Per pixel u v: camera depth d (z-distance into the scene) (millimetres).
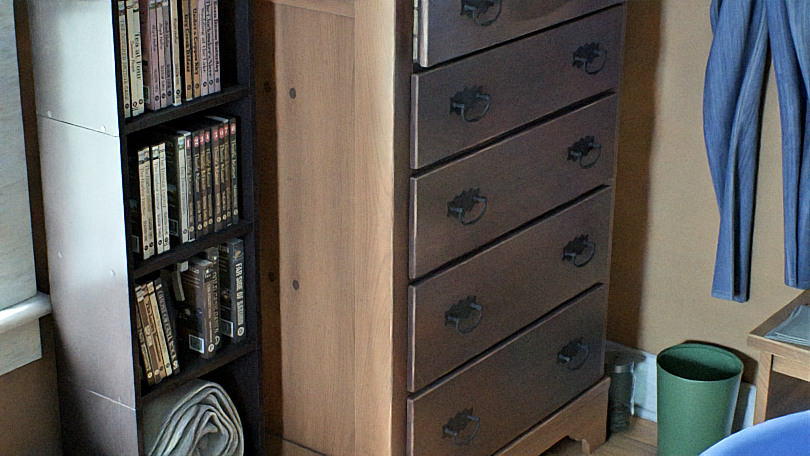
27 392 2645
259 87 2662
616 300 3490
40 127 2455
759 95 3084
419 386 2704
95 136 2378
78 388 2592
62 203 2476
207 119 2564
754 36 3059
